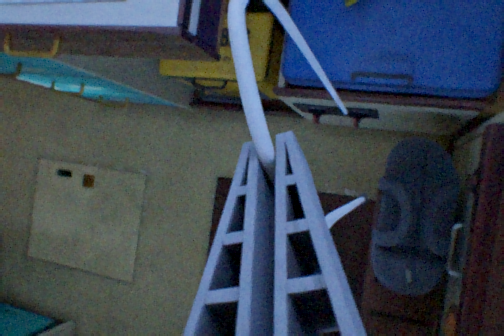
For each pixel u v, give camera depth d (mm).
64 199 1618
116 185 1541
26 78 1177
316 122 1002
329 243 78
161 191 1479
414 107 826
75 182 1603
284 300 67
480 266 660
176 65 1111
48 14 644
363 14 786
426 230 705
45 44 705
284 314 66
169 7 574
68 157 1618
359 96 818
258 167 92
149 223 1491
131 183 1520
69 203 1609
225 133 1406
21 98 1706
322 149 1297
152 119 1501
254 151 95
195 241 1430
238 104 1350
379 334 972
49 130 1652
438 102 771
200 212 1427
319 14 815
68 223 1608
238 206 88
